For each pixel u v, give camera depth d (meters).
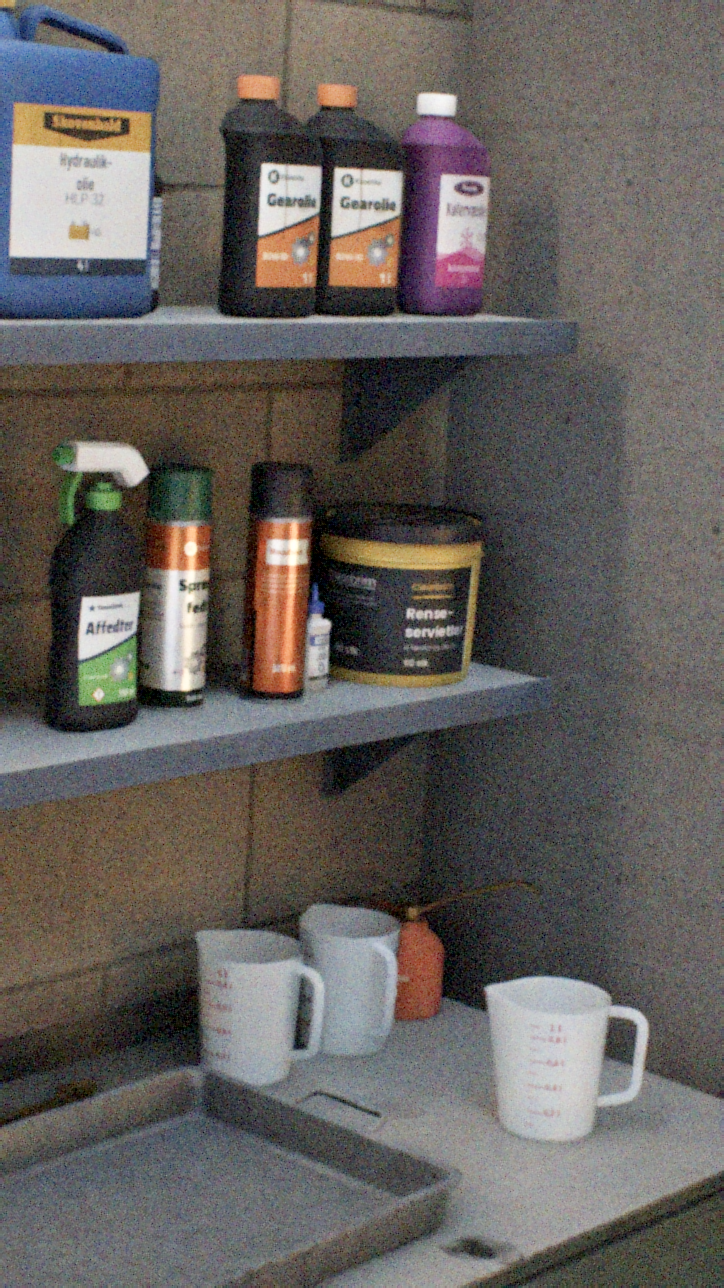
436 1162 2.143
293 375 2.529
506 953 2.737
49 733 2.186
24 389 2.273
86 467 2.156
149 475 2.276
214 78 2.378
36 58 2.019
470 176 2.460
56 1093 2.355
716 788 2.507
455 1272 2.040
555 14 2.554
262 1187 2.179
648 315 2.508
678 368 2.487
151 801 2.486
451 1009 2.688
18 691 2.332
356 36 2.510
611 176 2.523
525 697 2.517
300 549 2.334
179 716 2.283
